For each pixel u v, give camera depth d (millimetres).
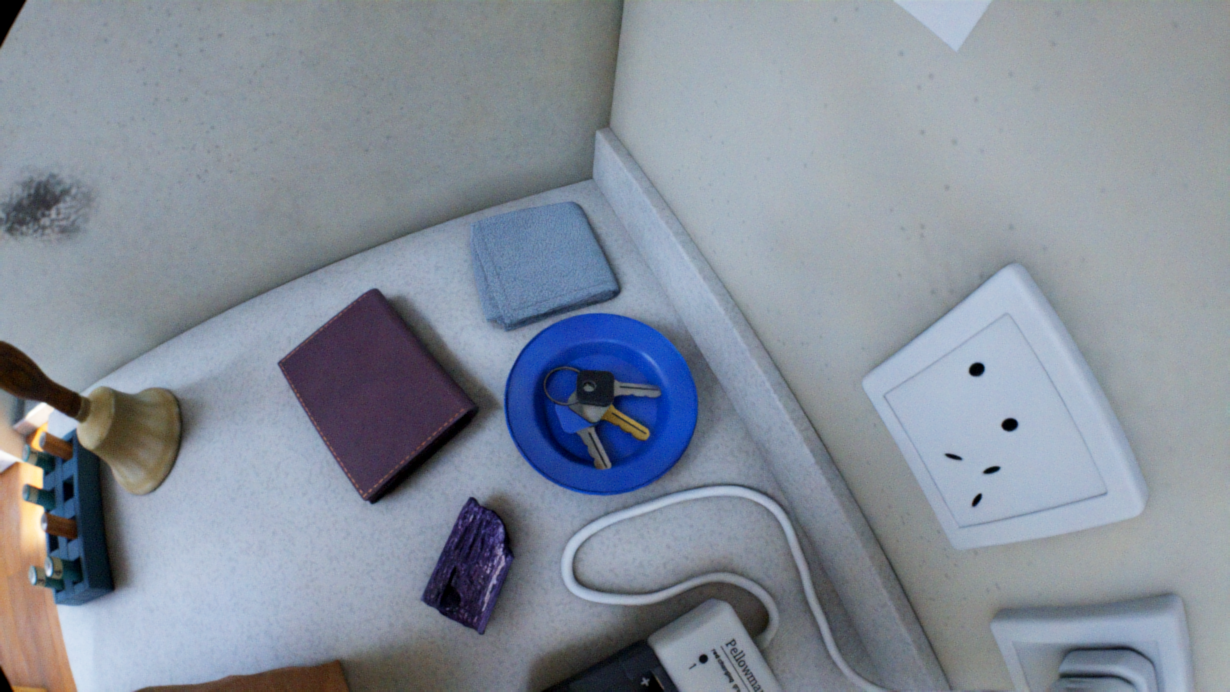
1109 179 66
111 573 161
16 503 633
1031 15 64
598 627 212
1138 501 70
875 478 189
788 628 220
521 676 195
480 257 291
